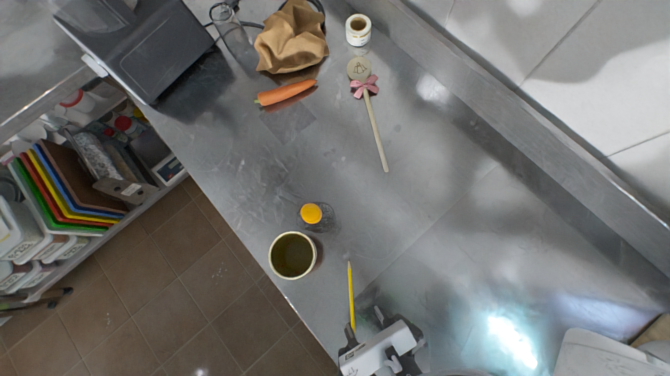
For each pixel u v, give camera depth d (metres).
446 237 0.576
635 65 0.379
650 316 0.520
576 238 0.561
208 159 0.650
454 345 0.528
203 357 1.375
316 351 1.353
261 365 1.351
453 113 0.642
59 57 0.748
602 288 0.536
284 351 1.360
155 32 0.593
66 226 1.147
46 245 1.144
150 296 1.461
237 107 0.679
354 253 0.579
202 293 1.449
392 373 0.306
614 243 0.555
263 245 0.594
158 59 0.631
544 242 0.563
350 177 0.619
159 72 0.650
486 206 0.587
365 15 0.712
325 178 0.622
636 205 0.480
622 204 0.501
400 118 0.647
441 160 0.617
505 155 0.611
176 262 1.496
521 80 0.533
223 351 1.376
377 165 0.623
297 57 0.668
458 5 0.527
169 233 1.537
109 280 1.496
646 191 0.490
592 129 0.489
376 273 0.567
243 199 0.622
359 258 0.576
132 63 0.595
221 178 0.637
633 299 0.529
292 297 0.565
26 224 1.107
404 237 0.581
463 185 0.600
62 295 1.444
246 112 0.674
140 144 1.372
